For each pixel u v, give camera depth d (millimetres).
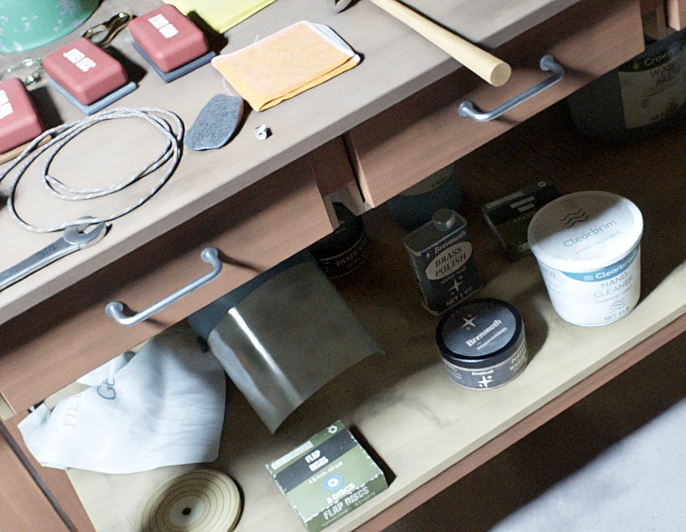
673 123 1976
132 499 1675
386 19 1287
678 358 1998
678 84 1930
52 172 1231
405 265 1897
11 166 1255
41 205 1189
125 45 1403
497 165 2029
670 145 1948
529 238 1660
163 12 1358
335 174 1249
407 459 1600
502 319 1661
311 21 1328
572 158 1990
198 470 1659
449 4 1276
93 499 1695
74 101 1317
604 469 1869
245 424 1727
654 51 1855
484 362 1615
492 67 1128
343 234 1896
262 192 1190
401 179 1273
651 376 1984
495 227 1858
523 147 2048
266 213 1205
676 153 1929
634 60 1860
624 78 1884
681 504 1785
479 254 1871
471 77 1252
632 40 1342
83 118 1289
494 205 1898
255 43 1309
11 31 1444
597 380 1670
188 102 1265
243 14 1375
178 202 1130
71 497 1958
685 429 1886
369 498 1563
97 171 1210
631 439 1899
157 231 1125
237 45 1331
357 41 1268
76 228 1129
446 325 1681
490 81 1133
